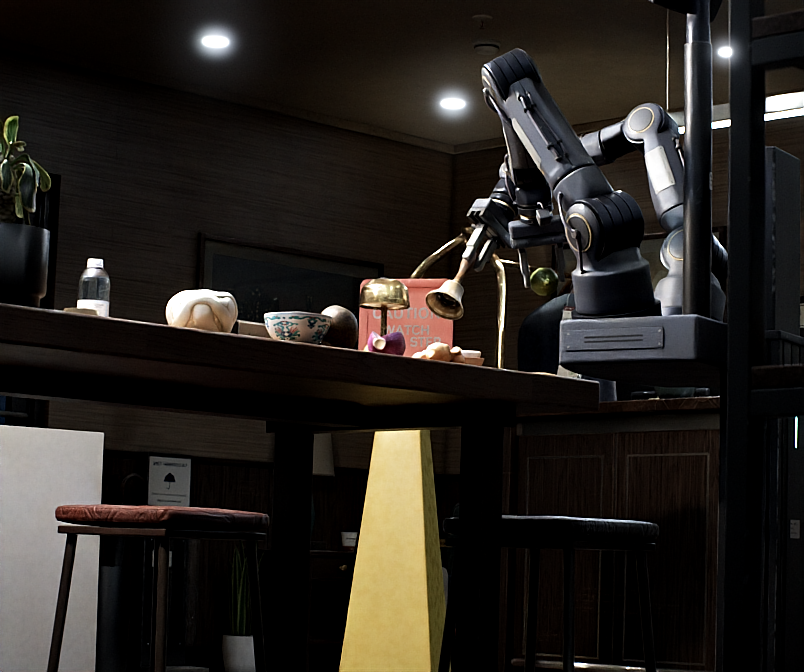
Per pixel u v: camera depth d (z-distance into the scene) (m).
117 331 3.077
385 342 3.652
